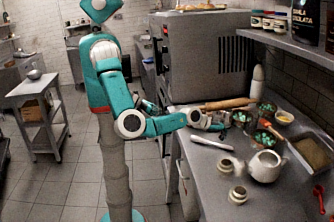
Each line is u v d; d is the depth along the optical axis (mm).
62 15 4131
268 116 723
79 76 4159
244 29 791
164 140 1281
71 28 4198
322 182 306
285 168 455
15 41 4595
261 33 658
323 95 434
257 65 846
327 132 402
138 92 3542
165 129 535
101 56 590
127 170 968
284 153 513
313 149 427
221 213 442
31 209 1648
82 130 2781
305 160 397
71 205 1625
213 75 1016
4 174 2186
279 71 760
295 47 420
